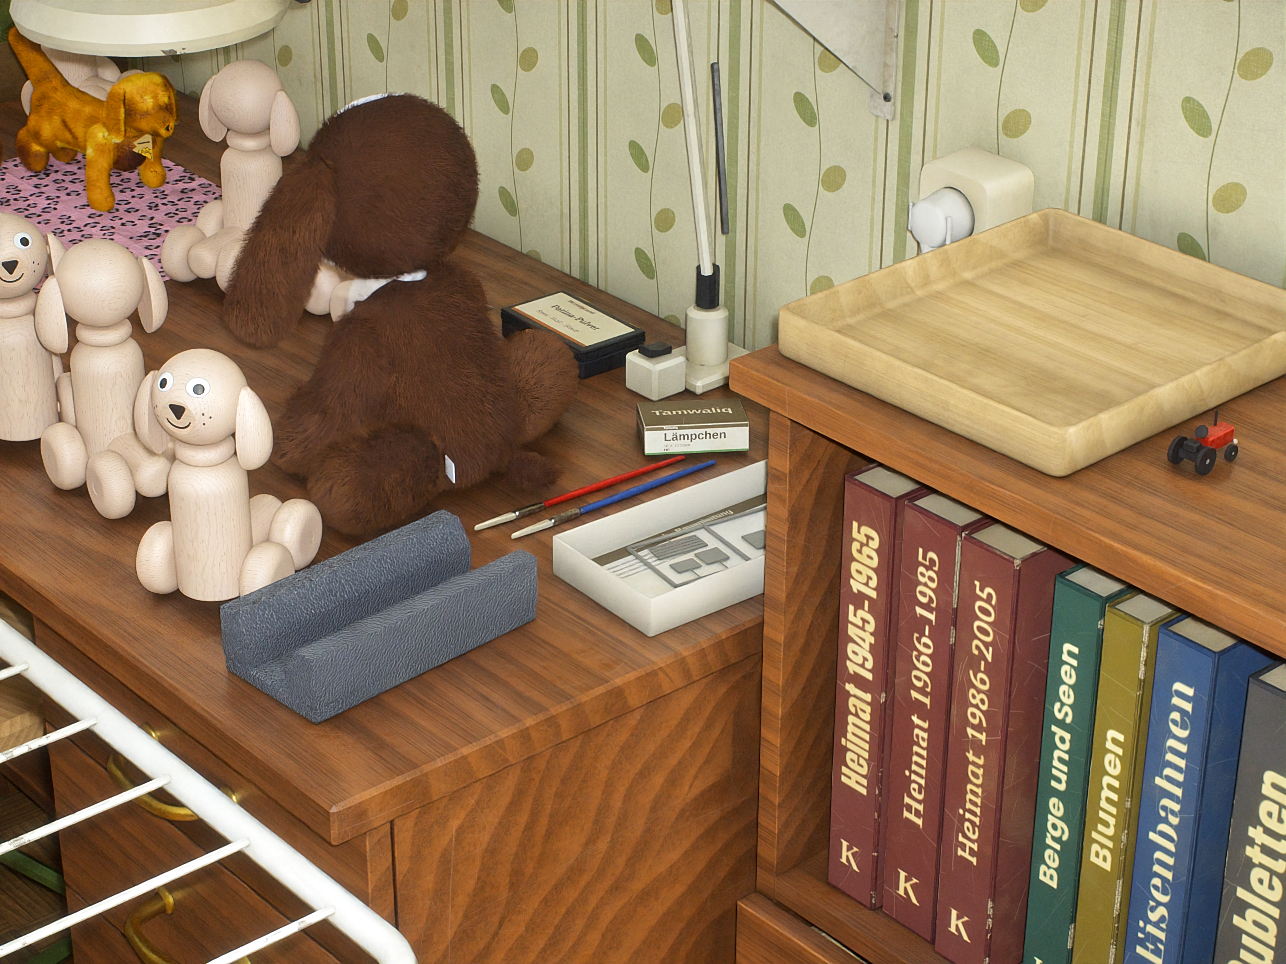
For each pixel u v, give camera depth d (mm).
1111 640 1468
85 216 2307
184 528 1674
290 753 1563
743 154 1992
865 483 1591
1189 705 1443
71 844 1903
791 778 1720
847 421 1510
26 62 2367
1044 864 1574
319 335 2090
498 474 1831
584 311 2072
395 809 1545
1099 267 1688
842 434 1516
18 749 1283
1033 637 1544
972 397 1466
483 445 1826
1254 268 1652
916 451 1473
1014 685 1549
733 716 1735
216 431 1638
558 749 1634
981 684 1562
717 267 1992
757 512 1819
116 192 2359
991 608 1535
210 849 1724
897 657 1620
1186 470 1449
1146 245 1660
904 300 1638
